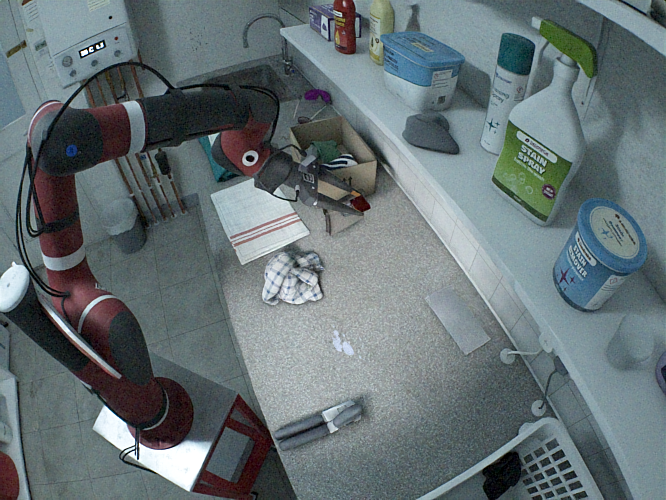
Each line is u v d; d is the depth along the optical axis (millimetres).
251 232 1106
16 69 1263
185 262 2213
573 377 372
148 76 1730
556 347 396
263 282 1005
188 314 1992
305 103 1556
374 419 772
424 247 1056
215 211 1175
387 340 889
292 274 963
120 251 2290
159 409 770
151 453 815
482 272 919
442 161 592
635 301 410
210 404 909
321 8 946
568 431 689
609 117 421
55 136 415
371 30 779
